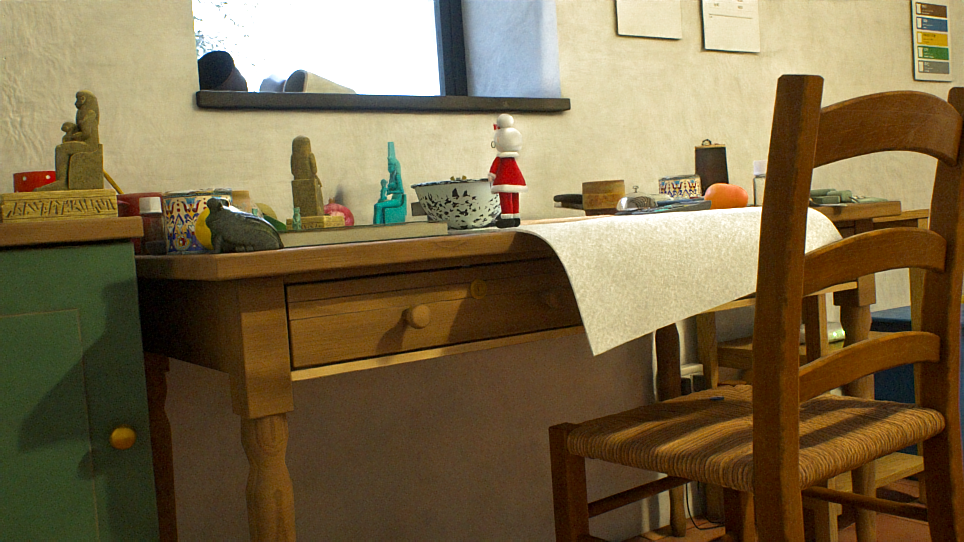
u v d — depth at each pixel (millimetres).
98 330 1079
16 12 1456
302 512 1733
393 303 1171
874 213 1690
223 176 1643
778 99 1016
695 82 2323
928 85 2916
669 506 2277
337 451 1773
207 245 1132
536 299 1300
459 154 1926
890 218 2154
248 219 1069
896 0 2814
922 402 1328
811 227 1332
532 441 2037
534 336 1301
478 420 1956
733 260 1262
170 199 1178
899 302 2831
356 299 1142
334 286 1125
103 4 1528
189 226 1173
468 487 1943
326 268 1079
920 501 2302
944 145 1206
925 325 1315
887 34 2787
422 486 1879
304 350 1104
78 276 1067
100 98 1526
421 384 1877
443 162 1903
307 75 1913
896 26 2814
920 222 2232
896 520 2198
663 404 1458
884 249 1137
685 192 1933
